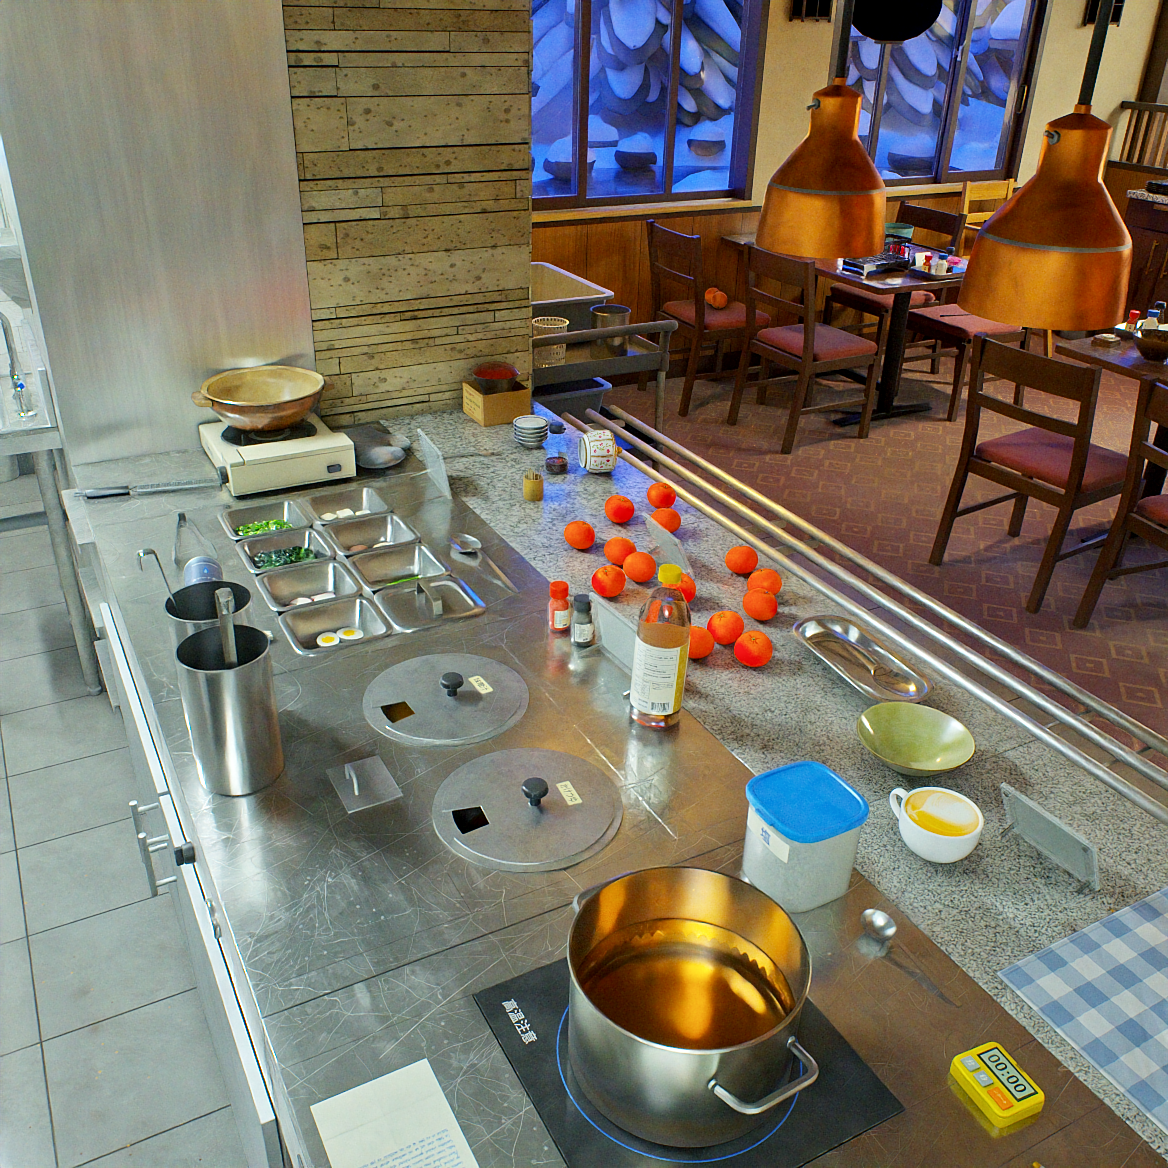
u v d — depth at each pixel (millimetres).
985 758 1661
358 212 2639
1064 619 3633
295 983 1255
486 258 2844
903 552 4047
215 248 2518
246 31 2358
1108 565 3487
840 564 3948
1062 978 1287
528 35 2649
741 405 5461
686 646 1648
